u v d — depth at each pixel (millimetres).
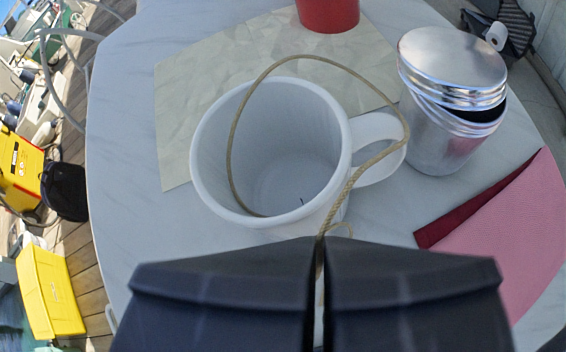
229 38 338
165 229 265
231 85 307
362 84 277
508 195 200
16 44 2437
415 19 300
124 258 264
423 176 236
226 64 321
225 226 255
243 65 314
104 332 1071
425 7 306
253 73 307
